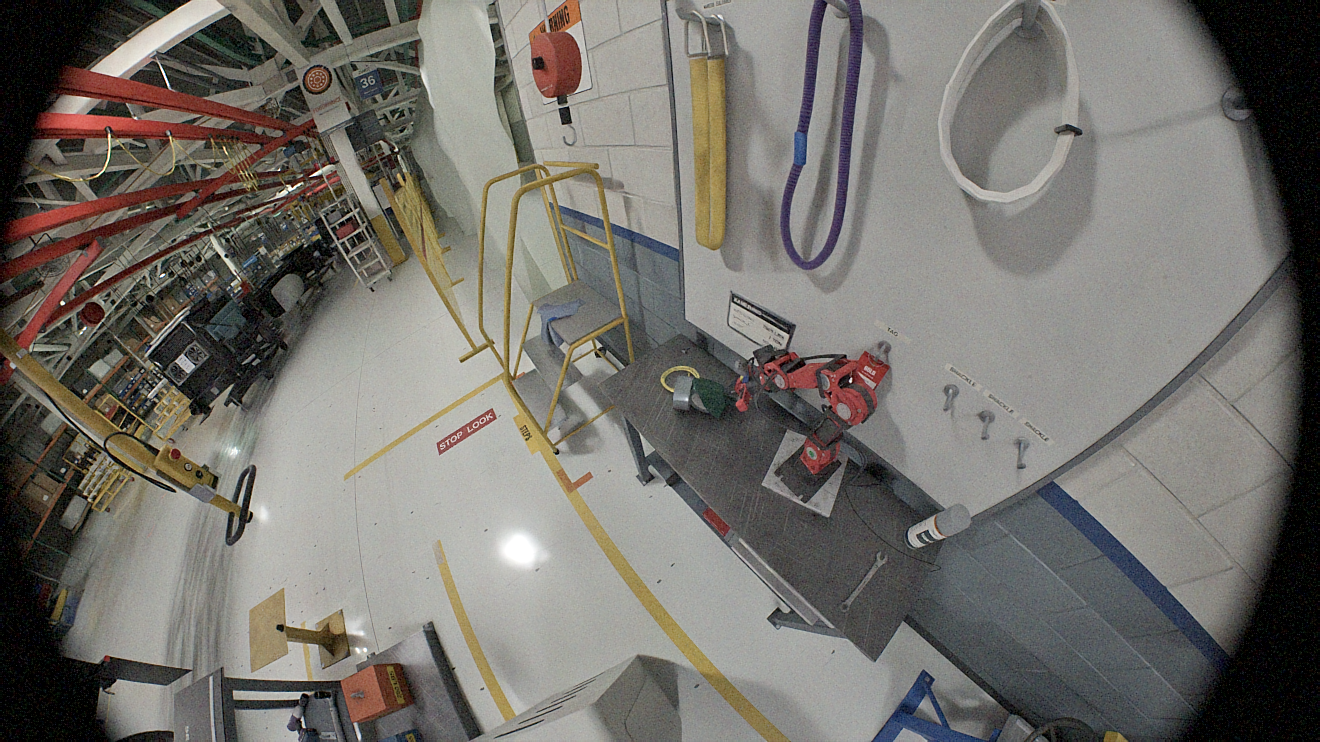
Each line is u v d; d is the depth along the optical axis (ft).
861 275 1.745
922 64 0.735
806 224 1.890
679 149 2.387
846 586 1.819
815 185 1.661
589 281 6.687
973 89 0.628
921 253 1.325
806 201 1.785
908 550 1.868
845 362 1.849
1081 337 0.667
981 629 1.766
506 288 3.662
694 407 3.232
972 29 0.450
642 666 3.167
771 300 2.572
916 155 1.054
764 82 1.447
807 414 3.214
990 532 1.591
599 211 4.612
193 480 1.120
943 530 1.521
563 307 5.684
